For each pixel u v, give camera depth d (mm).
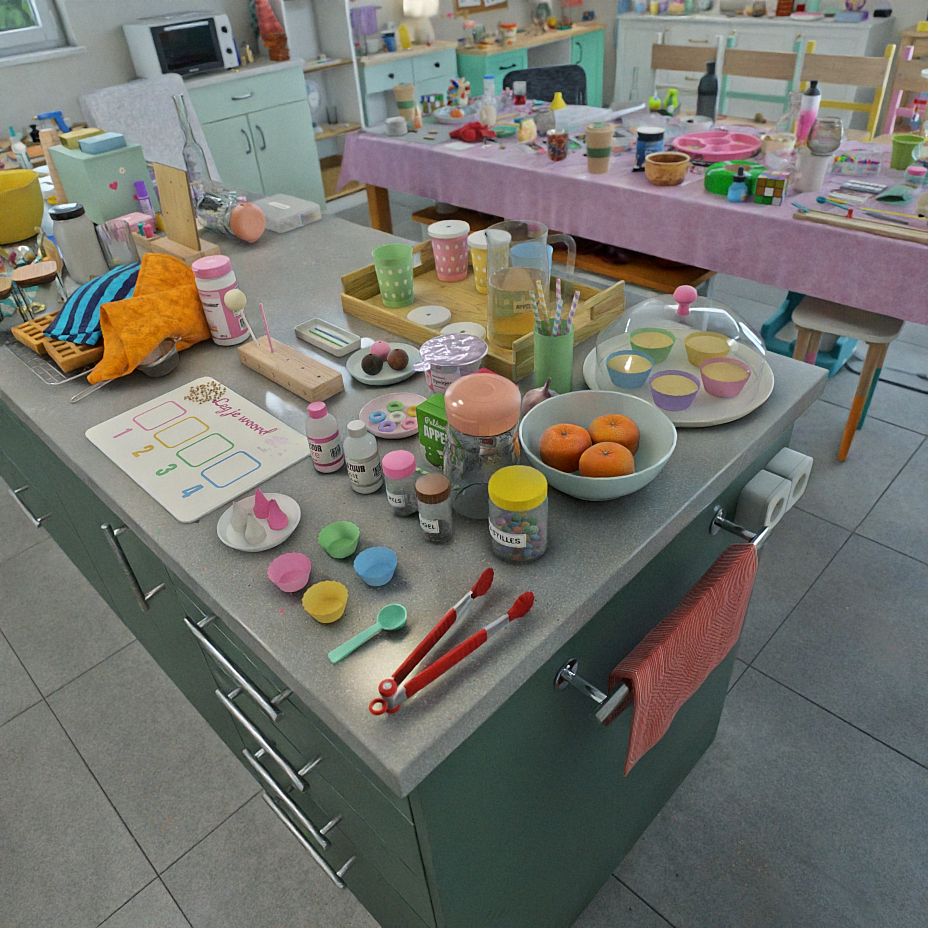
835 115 4613
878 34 4381
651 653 796
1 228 1662
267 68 3766
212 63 3638
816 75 3683
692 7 5193
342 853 1110
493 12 5259
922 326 2946
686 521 843
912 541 1997
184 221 1514
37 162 3029
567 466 847
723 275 3460
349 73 4318
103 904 1380
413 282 1271
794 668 1699
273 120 3924
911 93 4597
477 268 1269
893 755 1512
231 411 1039
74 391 1126
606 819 1182
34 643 1915
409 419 980
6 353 1249
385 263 1218
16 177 1767
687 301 949
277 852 1440
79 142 1678
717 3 4944
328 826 957
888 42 4540
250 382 1110
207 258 1168
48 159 1846
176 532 843
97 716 1721
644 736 867
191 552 814
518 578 750
